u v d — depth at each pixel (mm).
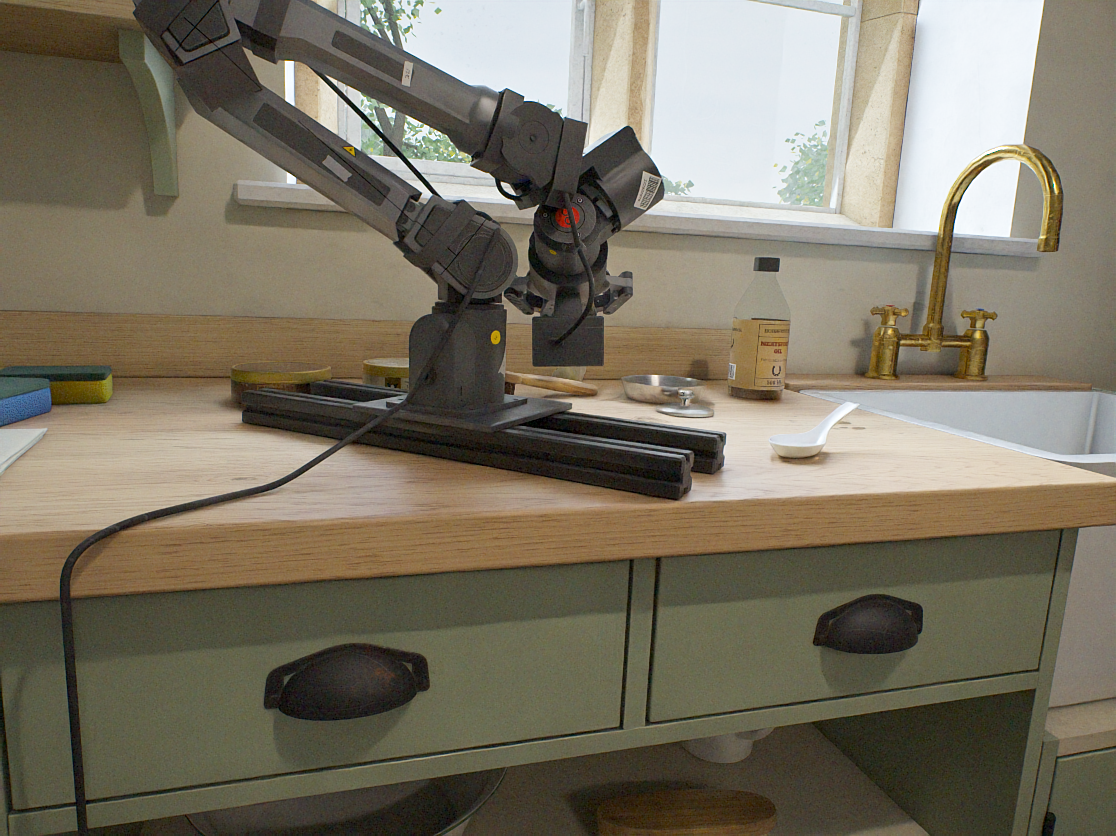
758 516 544
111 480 515
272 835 780
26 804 463
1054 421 1255
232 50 528
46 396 719
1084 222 1381
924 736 836
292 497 495
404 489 525
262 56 576
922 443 768
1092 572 746
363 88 593
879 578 623
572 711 562
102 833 654
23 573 413
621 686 571
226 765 494
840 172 1653
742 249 1193
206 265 979
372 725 519
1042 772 726
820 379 1185
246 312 1003
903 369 1324
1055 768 731
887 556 621
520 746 556
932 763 825
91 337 937
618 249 1135
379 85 578
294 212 997
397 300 1056
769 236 1167
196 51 518
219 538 439
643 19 1383
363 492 514
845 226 1203
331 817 809
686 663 584
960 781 788
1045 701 709
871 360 1236
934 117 1501
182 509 453
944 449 743
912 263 1290
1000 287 1353
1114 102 1351
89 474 527
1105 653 776
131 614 460
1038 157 1057
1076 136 1340
